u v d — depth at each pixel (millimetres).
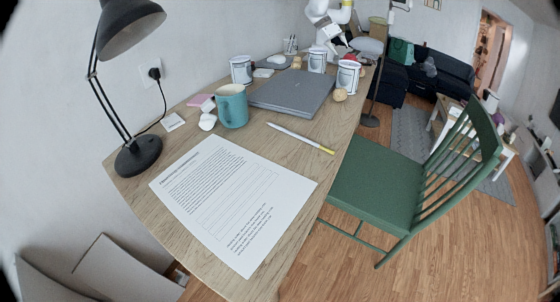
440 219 982
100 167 405
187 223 285
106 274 390
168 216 294
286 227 286
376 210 616
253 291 212
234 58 661
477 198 1042
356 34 1893
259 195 332
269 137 456
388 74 1820
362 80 746
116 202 480
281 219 296
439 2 1741
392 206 622
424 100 2327
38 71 129
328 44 673
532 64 909
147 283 551
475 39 1716
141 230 601
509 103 1807
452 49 2137
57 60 179
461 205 1029
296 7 1108
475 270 632
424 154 1460
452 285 627
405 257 843
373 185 700
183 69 602
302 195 331
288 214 303
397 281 747
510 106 1815
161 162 396
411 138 1632
